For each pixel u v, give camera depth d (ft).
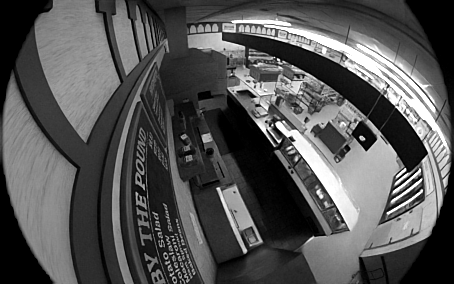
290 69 24.895
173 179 3.808
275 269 1.922
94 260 0.239
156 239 1.163
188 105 9.304
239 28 23.311
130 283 0.379
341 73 4.310
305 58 6.103
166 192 2.423
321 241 6.291
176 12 4.987
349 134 10.137
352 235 5.681
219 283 2.070
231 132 14.262
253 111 11.796
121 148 1.361
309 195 6.942
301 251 6.111
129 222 0.851
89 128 0.759
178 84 6.356
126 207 0.928
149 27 3.682
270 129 10.109
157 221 1.456
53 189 0.220
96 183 0.662
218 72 19.794
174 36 6.194
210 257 3.842
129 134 1.604
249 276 2.071
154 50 4.601
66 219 0.233
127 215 0.878
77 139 0.540
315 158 6.931
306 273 1.615
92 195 0.563
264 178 10.627
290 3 2.665
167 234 1.543
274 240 7.061
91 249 0.281
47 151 0.233
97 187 0.658
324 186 5.623
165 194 2.311
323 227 5.311
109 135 1.052
